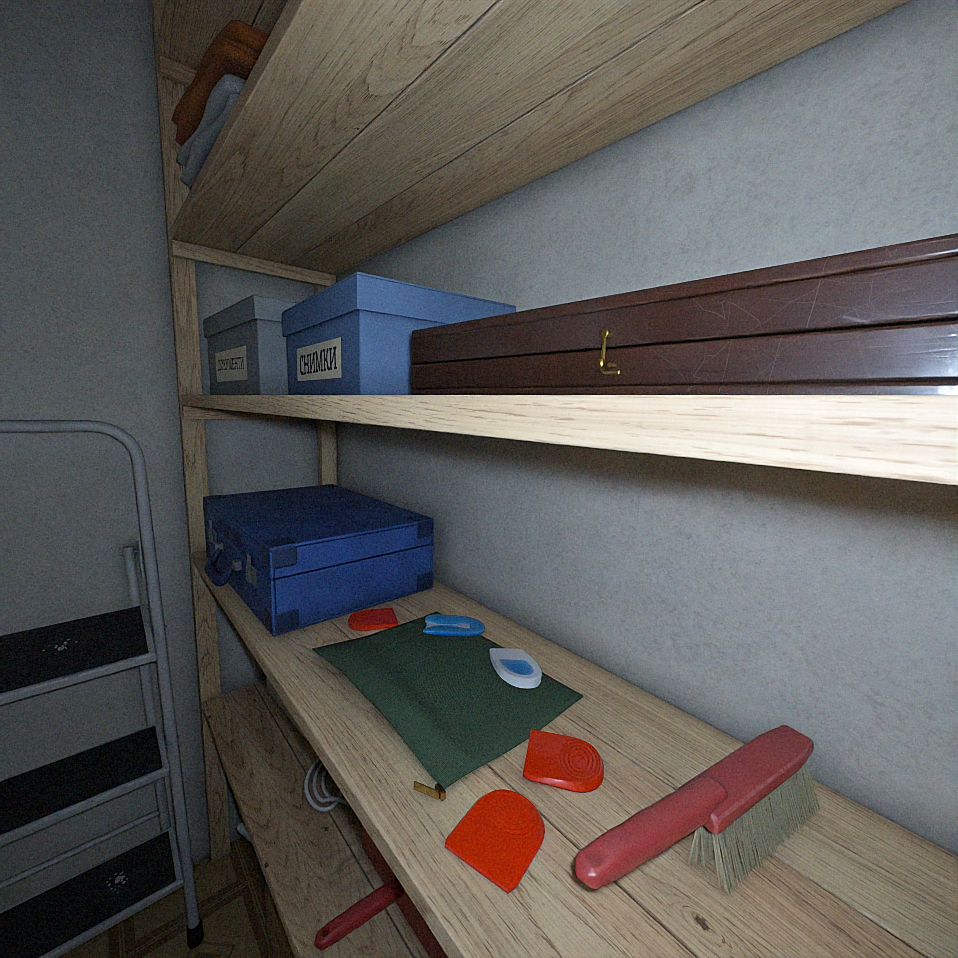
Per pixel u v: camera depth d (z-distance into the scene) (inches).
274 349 29.29
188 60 35.02
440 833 14.71
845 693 16.51
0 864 36.00
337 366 21.32
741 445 5.69
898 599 15.22
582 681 23.14
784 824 15.00
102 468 36.94
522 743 18.76
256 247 37.83
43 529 35.08
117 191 35.33
